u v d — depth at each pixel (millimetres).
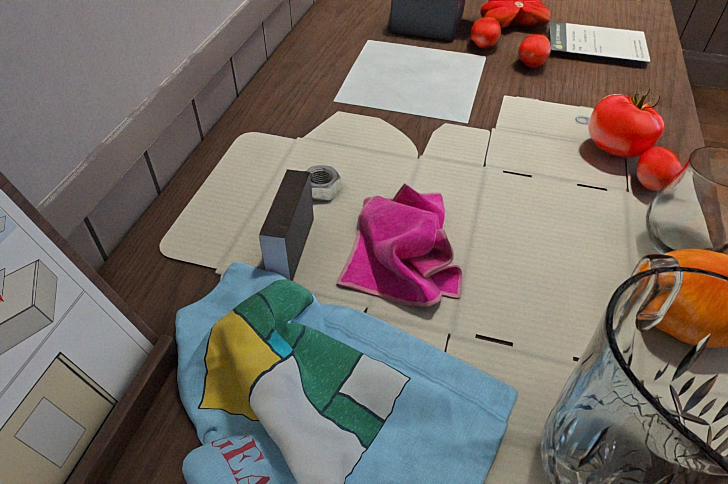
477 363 498
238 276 546
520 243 601
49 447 394
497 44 919
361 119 761
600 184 671
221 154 709
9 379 372
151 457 440
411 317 533
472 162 698
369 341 509
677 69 868
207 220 622
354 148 716
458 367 493
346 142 724
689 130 755
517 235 610
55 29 464
